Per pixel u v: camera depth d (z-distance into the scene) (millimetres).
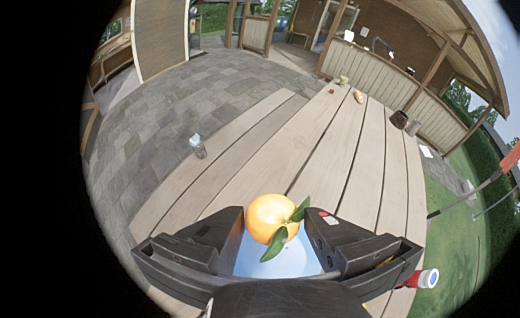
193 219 391
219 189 536
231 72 2076
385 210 386
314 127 564
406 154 641
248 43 2786
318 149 491
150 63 1180
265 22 2317
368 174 477
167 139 940
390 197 428
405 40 3006
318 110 654
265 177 365
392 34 3094
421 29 2514
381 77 2166
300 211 116
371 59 2059
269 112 993
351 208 369
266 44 2617
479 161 3031
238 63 2384
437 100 1818
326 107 692
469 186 1834
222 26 4697
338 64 2370
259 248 225
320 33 5857
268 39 2525
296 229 107
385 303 144
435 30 1185
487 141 2780
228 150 690
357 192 413
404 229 343
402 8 1253
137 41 649
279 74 2434
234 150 703
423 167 1855
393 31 3018
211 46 2867
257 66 2465
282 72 2529
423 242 307
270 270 194
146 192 542
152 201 322
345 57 2236
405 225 355
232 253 56
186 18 1333
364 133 641
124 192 368
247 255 204
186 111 1249
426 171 1809
